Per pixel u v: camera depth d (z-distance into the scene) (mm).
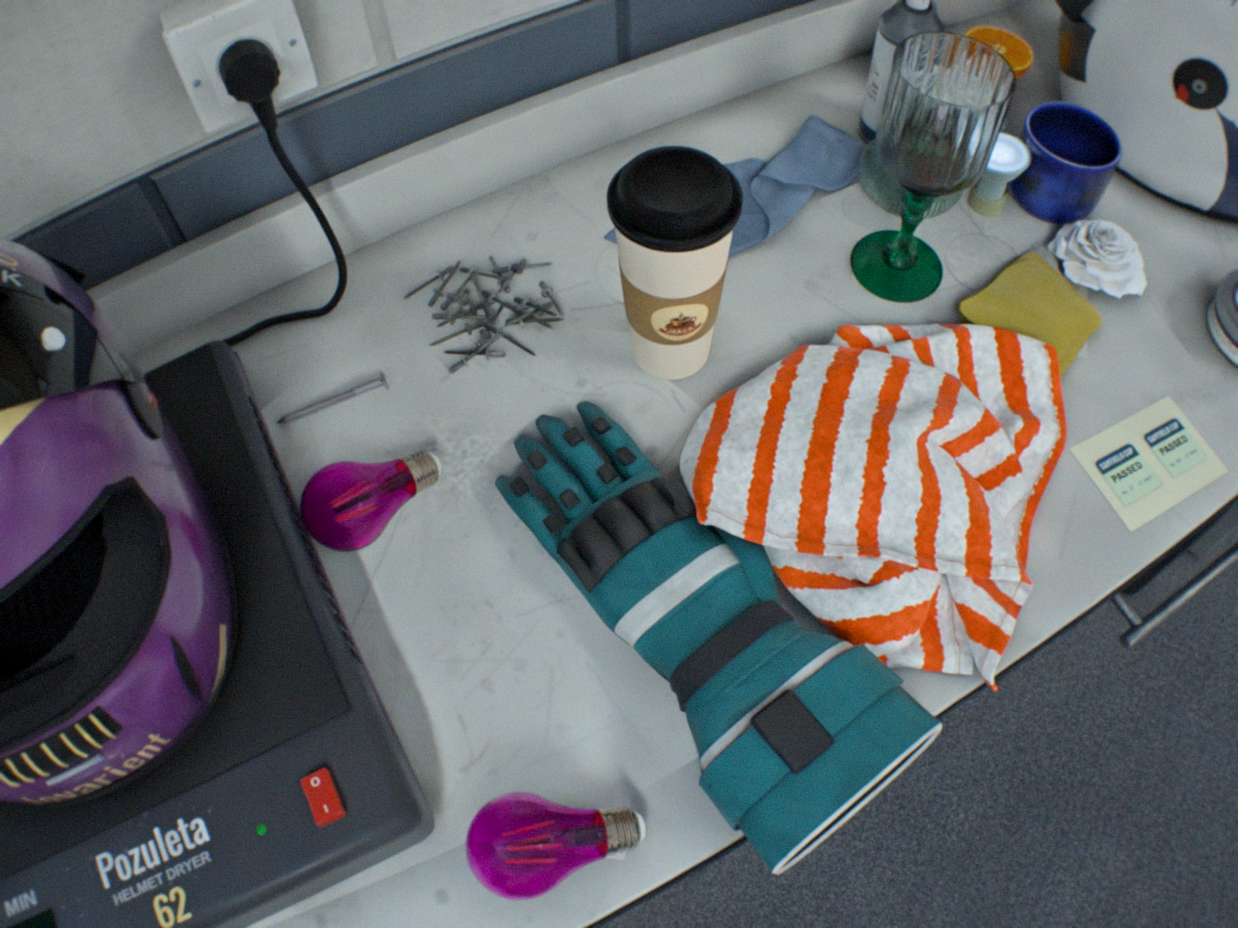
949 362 657
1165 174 738
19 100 517
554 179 788
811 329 698
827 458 584
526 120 737
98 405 385
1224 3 594
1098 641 1434
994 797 1320
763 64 817
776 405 619
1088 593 583
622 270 599
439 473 631
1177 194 748
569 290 724
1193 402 655
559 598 596
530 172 786
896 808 1322
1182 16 622
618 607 562
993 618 559
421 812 481
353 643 550
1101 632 1442
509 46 696
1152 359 676
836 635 561
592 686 567
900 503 572
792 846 465
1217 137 673
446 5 638
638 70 754
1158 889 1228
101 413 385
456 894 506
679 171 552
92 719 407
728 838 518
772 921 1249
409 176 722
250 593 534
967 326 666
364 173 702
